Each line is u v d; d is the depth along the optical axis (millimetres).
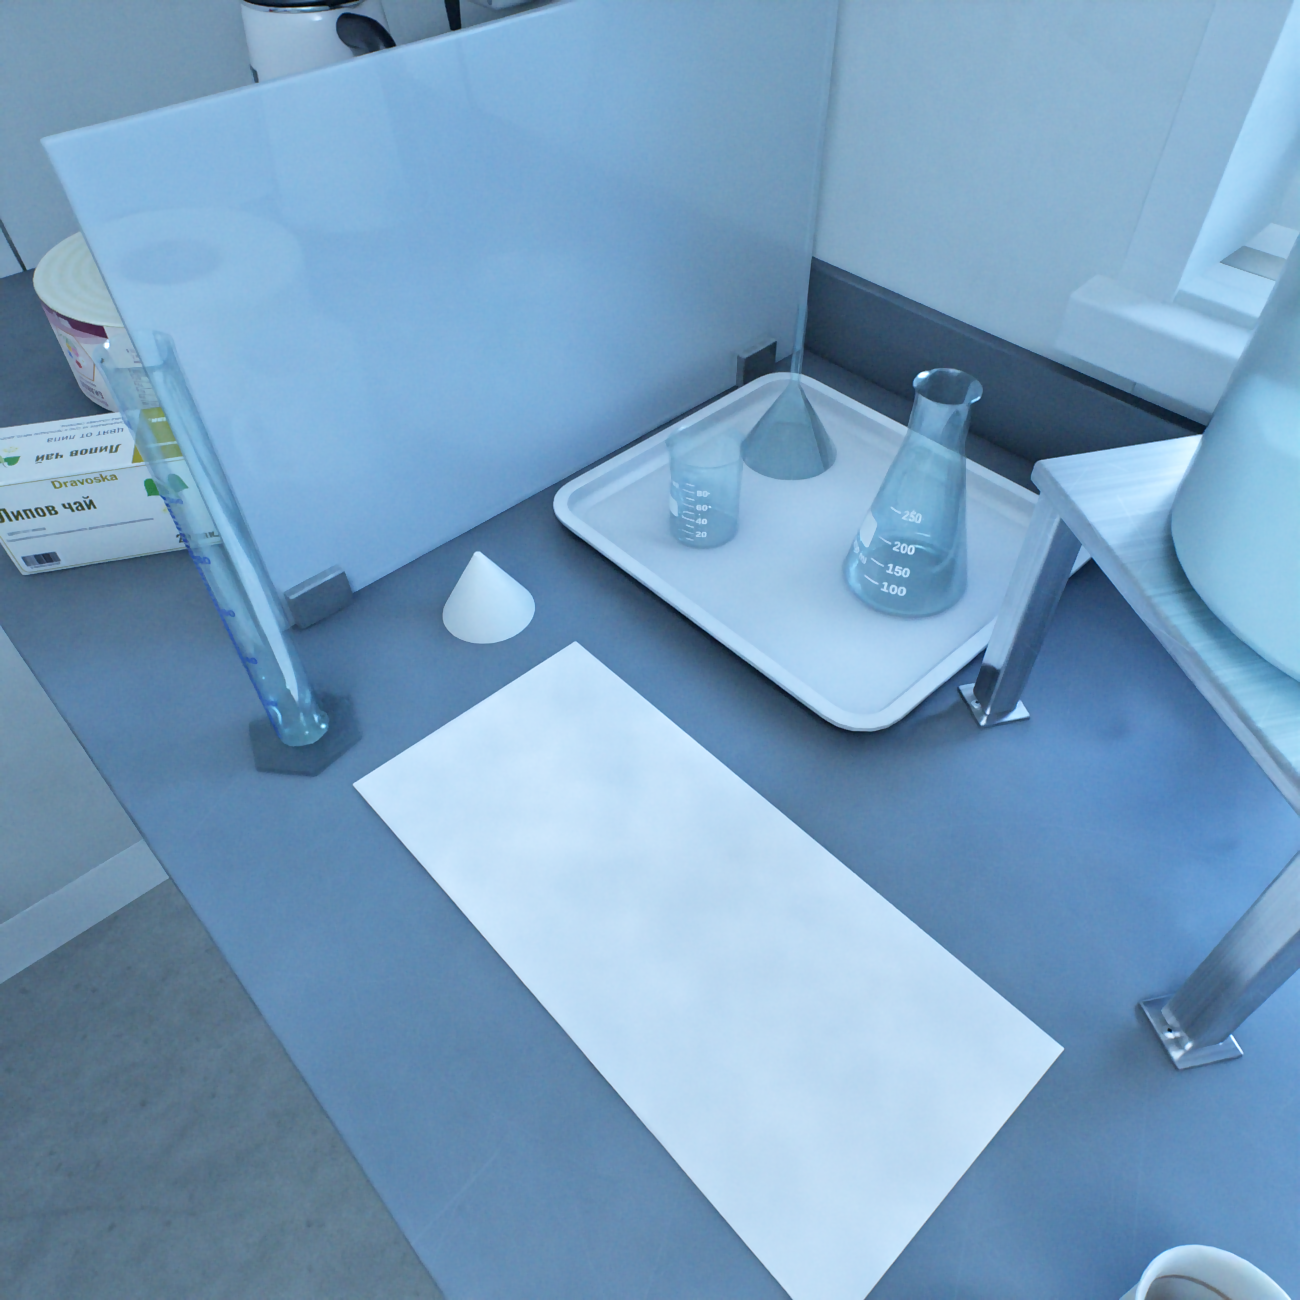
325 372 681
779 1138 429
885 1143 428
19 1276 1191
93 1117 1309
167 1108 1314
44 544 670
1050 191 654
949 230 723
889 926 495
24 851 1356
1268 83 545
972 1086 443
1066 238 662
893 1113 436
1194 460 473
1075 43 599
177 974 1439
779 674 585
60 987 1430
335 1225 1218
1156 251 621
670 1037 459
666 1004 470
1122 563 426
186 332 748
